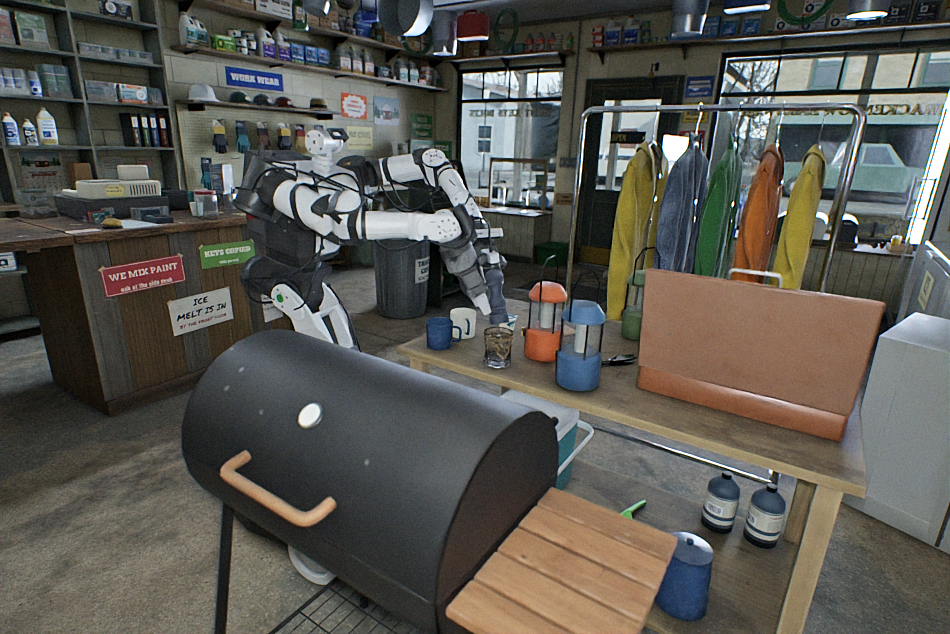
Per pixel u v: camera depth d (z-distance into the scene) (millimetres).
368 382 940
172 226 2702
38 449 2402
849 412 1117
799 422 1194
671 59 5500
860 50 4722
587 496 1906
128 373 2733
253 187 1363
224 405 1002
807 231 1610
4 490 2121
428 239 1325
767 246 2020
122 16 3860
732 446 1135
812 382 1135
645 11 5480
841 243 4769
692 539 1419
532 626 713
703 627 1394
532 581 787
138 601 1634
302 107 5523
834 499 1069
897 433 1972
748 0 3767
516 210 6761
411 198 4543
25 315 3884
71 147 3733
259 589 1691
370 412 872
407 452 797
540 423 910
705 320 1212
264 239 1648
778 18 4758
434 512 733
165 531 1927
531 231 6369
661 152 2067
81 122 3834
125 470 2271
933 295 3069
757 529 1672
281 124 5230
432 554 719
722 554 1650
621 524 912
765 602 1478
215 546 1863
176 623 1564
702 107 1882
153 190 2956
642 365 1354
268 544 1880
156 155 4433
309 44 5445
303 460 868
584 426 1946
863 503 2132
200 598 1651
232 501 1012
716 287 1167
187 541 1882
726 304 1170
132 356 2731
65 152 3907
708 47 5288
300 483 864
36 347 3542
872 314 1021
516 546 854
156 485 2179
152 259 2718
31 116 3703
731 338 1195
